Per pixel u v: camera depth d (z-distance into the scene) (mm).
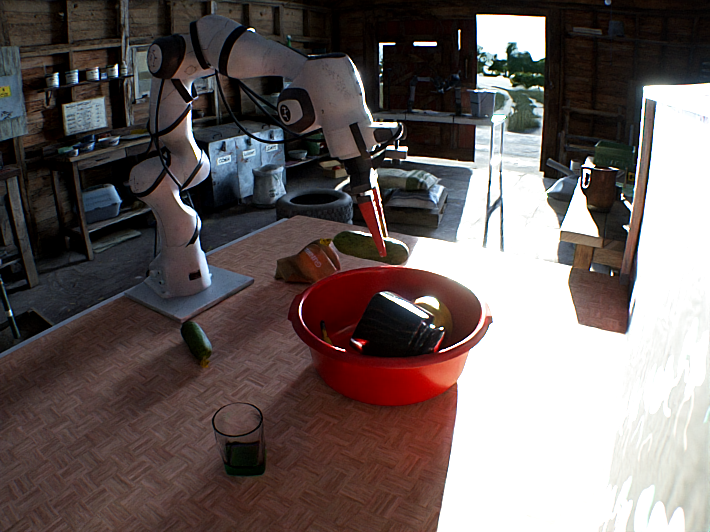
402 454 721
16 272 3192
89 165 3220
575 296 1204
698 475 250
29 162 3219
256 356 997
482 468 678
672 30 4192
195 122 4779
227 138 4343
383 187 4098
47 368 918
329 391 883
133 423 778
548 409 794
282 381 914
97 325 1111
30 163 3231
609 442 690
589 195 1681
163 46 893
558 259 3197
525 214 4201
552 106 5308
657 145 916
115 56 3789
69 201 3740
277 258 1512
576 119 5275
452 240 3596
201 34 874
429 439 750
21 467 633
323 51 6130
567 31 4910
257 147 4756
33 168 3340
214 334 1082
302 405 845
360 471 689
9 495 577
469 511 599
